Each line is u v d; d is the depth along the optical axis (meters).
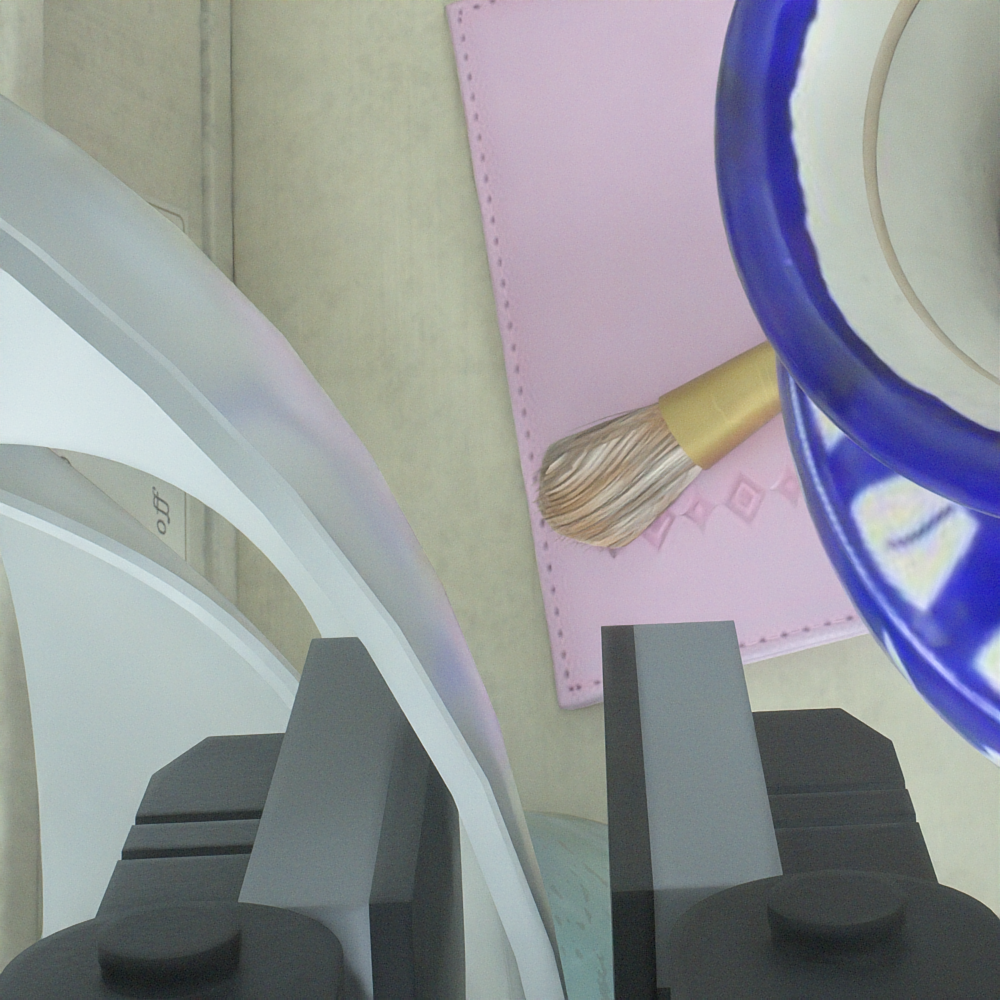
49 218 0.113
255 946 0.102
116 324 0.109
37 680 0.246
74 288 0.109
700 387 0.511
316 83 0.580
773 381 0.508
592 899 0.463
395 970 0.109
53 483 0.200
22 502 0.190
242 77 0.587
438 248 0.560
